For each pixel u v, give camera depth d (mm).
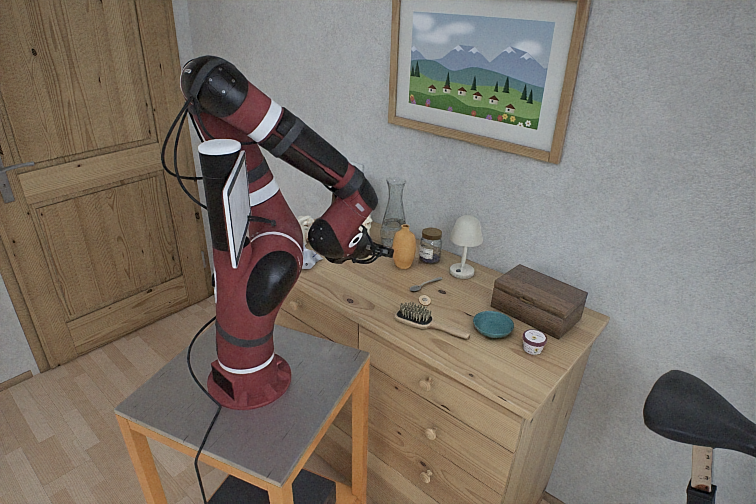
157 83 2321
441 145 1622
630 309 1377
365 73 1731
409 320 1356
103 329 2543
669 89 1124
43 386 2306
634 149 1224
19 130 1959
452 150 1599
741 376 1229
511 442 1190
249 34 2083
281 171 2268
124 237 2466
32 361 2341
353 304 1443
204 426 1110
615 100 1214
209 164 934
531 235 1512
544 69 1293
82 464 1935
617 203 1301
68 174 2161
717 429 984
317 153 1023
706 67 1058
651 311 1337
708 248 1185
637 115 1192
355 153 1904
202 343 1368
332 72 1836
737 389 1246
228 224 900
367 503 1833
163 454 1997
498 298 1416
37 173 2063
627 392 1471
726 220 1137
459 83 1480
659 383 1118
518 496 1447
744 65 1009
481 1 1342
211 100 908
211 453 1047
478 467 1305
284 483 1003
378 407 1525
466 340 1307
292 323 1701
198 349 1345
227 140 969
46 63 1948
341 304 1442
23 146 1990
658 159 1194
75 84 2058
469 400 1239
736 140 1067
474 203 1614
